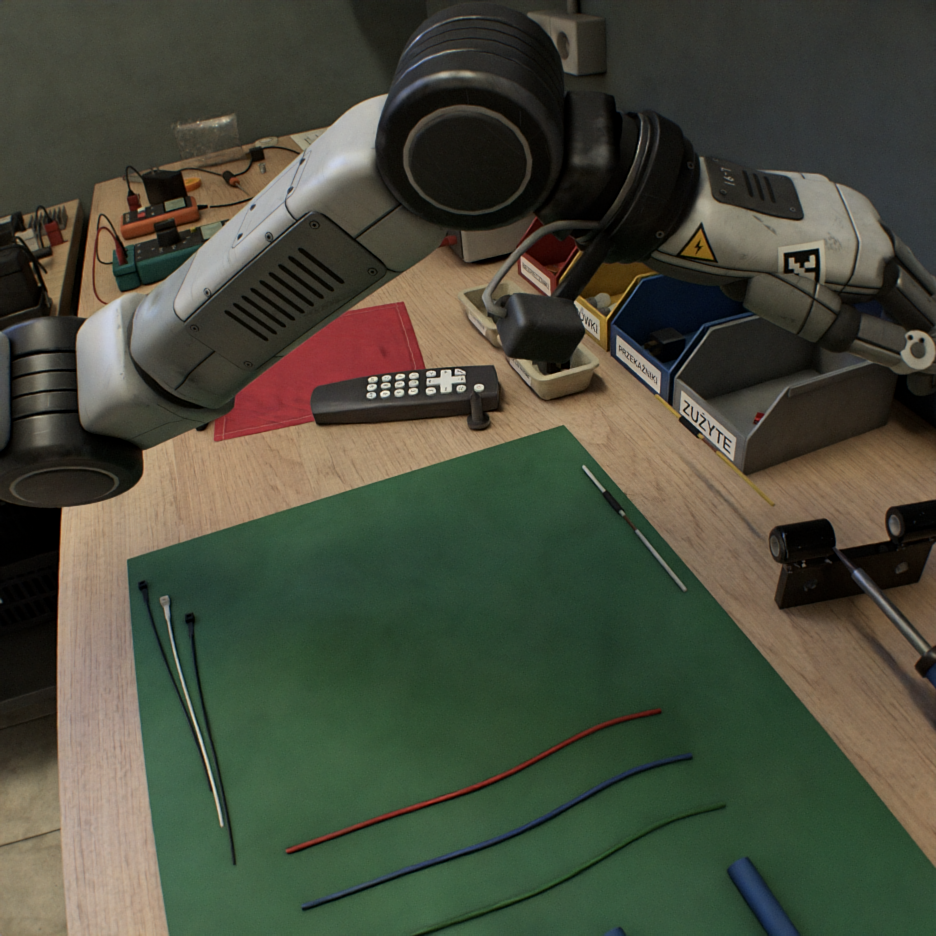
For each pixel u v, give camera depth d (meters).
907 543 0.495
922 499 0.586
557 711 0.471
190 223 1.238
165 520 0.650
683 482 0.628
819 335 0.319
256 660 0.522
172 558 0.608
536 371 0.768
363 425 0.730
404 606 0.549
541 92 0.267
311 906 0.386
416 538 0.602
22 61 1.353
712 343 0.672
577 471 0.646
